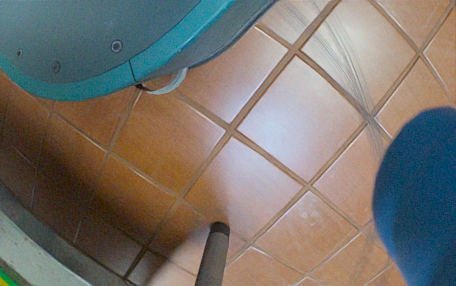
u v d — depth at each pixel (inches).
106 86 5.35
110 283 10.34
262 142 16.21
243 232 19.59
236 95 15.01
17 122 17.39
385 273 20.58
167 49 4.85
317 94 14.29
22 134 17.93
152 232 20.87
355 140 15.27
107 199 19.89
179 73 10.24
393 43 11.74
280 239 19.64
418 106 13.30
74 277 9.48
